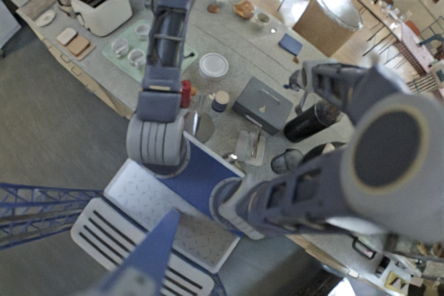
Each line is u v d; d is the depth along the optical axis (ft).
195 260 1.854
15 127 4.776
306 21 5.239
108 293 0.241
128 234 1.616
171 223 1.142
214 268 1.868
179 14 1.209
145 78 1.188
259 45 3.549
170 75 1.224
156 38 1.219
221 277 5.172
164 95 1.220
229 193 1.465
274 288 5.351
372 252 2.905
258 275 5.370
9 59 5.110
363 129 0.450
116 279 0.292
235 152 2.971
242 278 5.268
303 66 1.229
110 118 5.564
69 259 4.398
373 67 0.540
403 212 0.265
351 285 5.811
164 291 1.553
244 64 3.372
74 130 5.251
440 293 4.112
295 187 0.766
